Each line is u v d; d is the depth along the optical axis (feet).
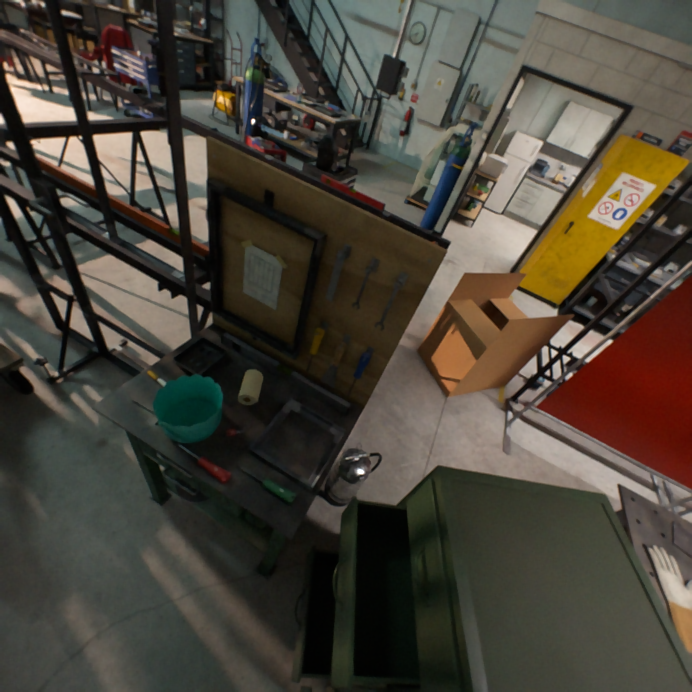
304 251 3.199
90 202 5.512
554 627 1.971
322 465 3.515
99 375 6.540
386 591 2.789
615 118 18.763
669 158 10.545
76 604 4.257
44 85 16.534
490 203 22.838
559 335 13.067
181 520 5.216
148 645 4.180
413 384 8.828
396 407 8.096
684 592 3.702
